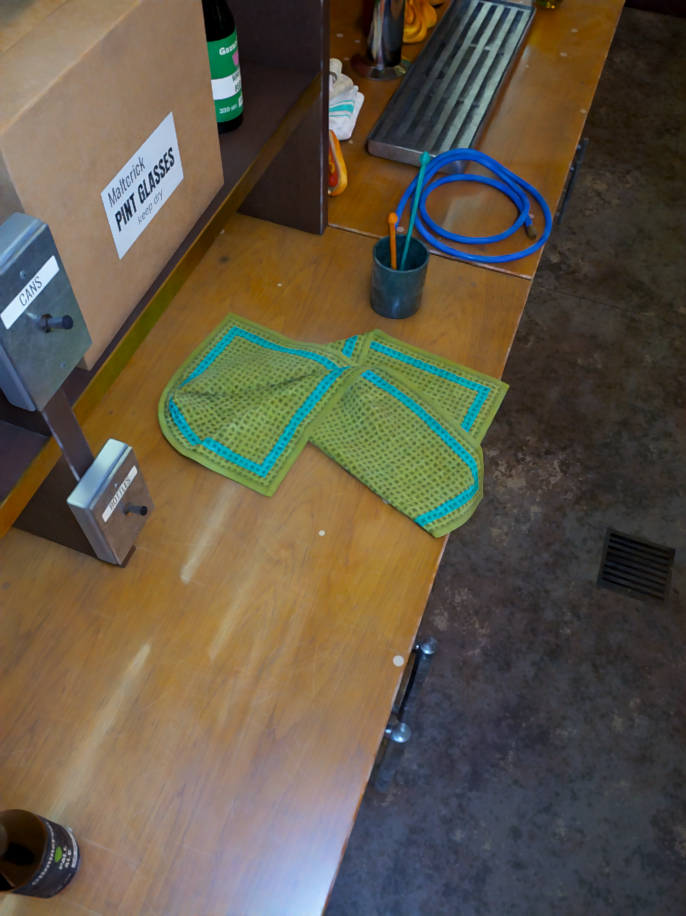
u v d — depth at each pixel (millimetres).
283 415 981
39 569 863
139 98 630
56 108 533
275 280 1142
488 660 1752
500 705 1694
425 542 896
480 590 1852
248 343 1065
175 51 662
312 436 966
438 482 938
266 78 969
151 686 791
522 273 1166
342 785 741
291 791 737
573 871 1511
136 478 752
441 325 1098
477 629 1794
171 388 1014
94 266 639
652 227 2654
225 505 917
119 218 654
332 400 998
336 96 1354
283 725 772
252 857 703
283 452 960
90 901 680
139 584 856
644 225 2659
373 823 1551
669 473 2063
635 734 1666
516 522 1963
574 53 1544
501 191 1280
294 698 788
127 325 718
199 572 866
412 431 982
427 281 1150
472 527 1951
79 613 834
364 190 1272
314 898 686
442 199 1263
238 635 825
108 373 693
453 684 1718
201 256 804
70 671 797
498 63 1504
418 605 850
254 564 874
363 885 1487
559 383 2236
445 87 1411
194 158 756
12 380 528
